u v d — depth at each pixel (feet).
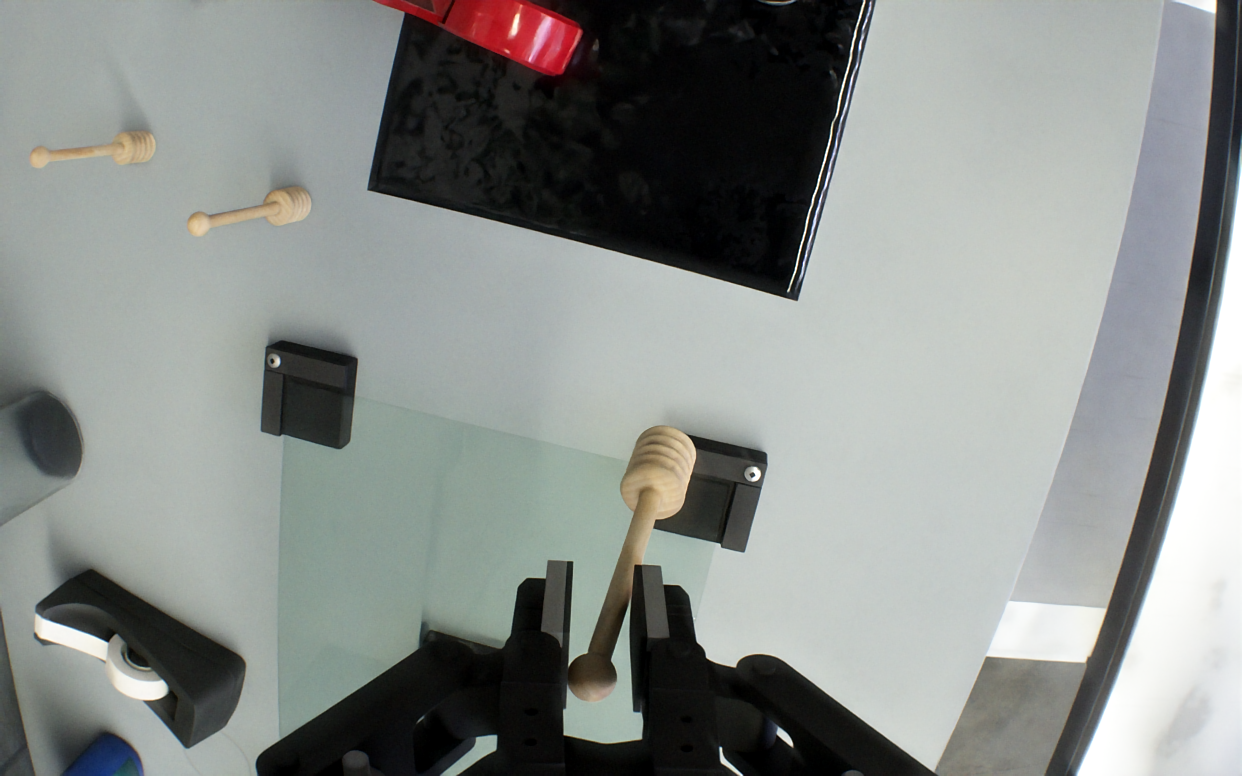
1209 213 1.541
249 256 1.733
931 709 1.765
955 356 1.574
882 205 1.527
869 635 1.740
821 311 1.592
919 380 1.595
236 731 2.083
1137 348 3.517
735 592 1.758
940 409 1.603
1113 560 3.774
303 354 1.705
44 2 1.657
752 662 0.639
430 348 1.723
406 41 1.575
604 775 0.520
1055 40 1.396
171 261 1.765
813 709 0.586
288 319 1.755
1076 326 1.521
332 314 1.737
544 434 1.732
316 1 1.578
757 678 0.620
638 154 1.570
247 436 1.840
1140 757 1.744
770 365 1.632
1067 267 1.497
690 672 0.624
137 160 1.671
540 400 1.716
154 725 2.140
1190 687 1.681
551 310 1.667
